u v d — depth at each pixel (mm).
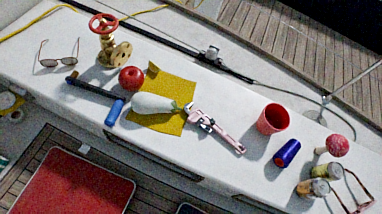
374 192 779
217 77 866
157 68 791
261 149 765
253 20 2580
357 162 826
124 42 704
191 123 742
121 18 1209
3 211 719
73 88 724
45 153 835
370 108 2353
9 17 782
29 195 715
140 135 701
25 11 832
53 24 827
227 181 691
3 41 748
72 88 723
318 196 621
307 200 712
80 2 1238
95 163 864
